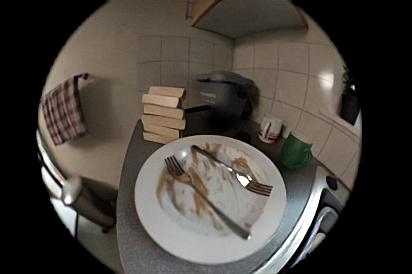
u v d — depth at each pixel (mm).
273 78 336
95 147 407
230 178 164
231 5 136
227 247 56
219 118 411
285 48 213
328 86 115
